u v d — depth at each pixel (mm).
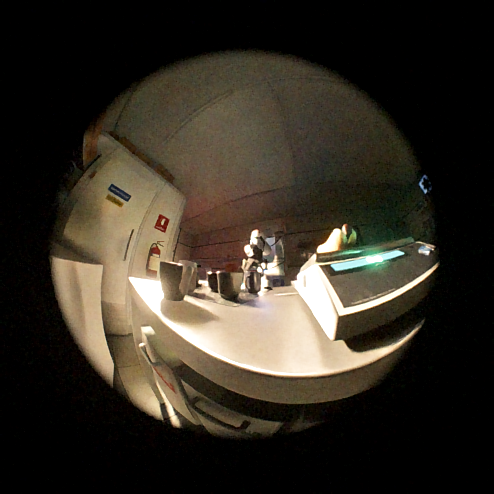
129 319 535
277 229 957
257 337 81
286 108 485
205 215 2837
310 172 1352
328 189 1586
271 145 1046
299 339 66
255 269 9782
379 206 1319
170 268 181
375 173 689
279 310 178
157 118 404
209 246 3615
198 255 3722
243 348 62
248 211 2651
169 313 108
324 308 64
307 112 451
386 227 1033
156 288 248
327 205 2042
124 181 579
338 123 392
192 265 361
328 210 2208
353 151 642
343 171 1074
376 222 1402
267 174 1565
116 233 579
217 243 3495
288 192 1913
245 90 318
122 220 644
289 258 2377
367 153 499
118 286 525
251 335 86
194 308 162
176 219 1481
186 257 3765
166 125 567
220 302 237
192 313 134
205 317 128
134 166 678
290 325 103
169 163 1195
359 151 573
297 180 1585
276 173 1521
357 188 1249
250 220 3061
